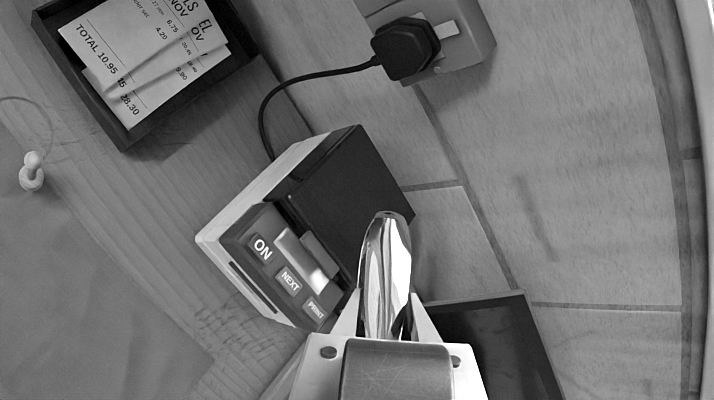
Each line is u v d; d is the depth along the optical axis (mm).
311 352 140
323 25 411
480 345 425
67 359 283
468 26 291
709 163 253
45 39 292
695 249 338
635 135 310
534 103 347
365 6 324
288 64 477
